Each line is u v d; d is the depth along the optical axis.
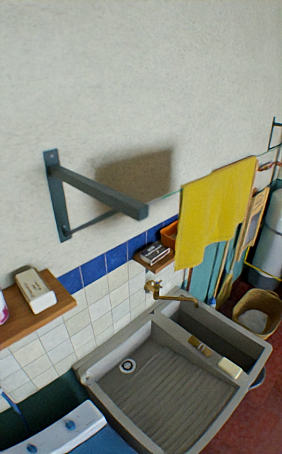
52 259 0.679
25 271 0.594
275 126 1.669
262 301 2.154
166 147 0.859
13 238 0.567
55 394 0.933
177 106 0.818
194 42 0.752
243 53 1.001
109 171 0.713
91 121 0.605
